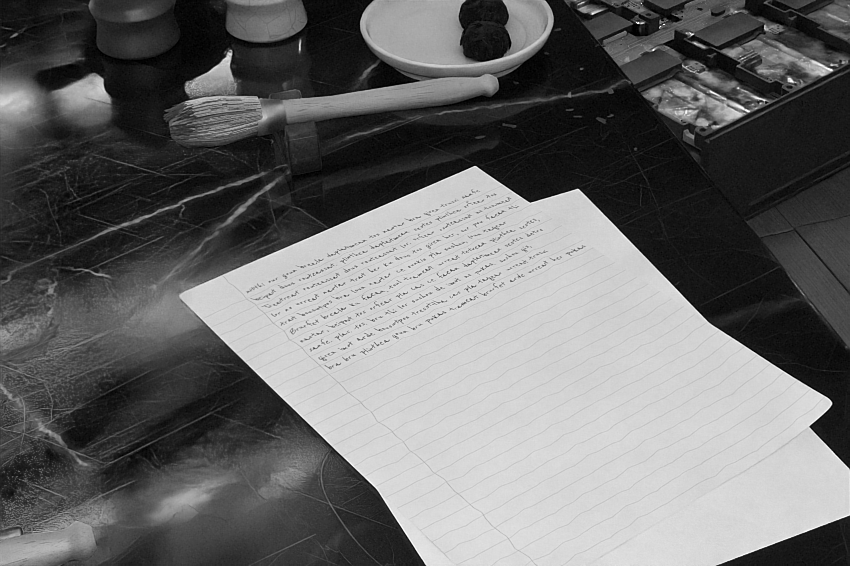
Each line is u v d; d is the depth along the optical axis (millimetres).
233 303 638
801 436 566
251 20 801
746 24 2236
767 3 2275
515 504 543
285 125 713
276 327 624
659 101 2108
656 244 660
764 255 651
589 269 646
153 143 736
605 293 633
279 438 576
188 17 832
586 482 551
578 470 555
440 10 816
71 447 576
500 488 550
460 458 562
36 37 821
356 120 746
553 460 560
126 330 628
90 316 636
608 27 2245
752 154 2060
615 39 2240
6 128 752
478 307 629
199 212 691
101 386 602
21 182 715
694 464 555
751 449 560
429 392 591
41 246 675
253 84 775
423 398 588
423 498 547
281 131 716
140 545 537
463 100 735
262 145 732
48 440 580
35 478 564
